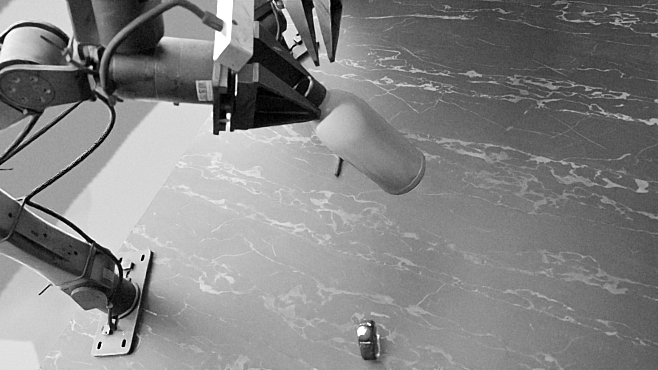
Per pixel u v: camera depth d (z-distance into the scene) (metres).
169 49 0.460
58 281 0.731
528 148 0.842
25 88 0.439
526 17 1.005
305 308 0.792
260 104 0.505
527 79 0.921
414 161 0.610
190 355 0.801
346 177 0.909
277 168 0.963
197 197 0.977
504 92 0.919
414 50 1.038
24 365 10.508
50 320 10.736
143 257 0.928
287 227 0.884
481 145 0.870
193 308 0.846
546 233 0.755
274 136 1.011
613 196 0.759
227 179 0.982
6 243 0.633
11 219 0.636
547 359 0.663
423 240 0.802
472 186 0.831
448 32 1.040
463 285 0.746
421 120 0.934
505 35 0.994
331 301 0.787
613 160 0.790
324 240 0.850
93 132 10.485
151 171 11.198
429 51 1.025
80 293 0.759
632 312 0.667
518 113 0.886
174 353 0.810
